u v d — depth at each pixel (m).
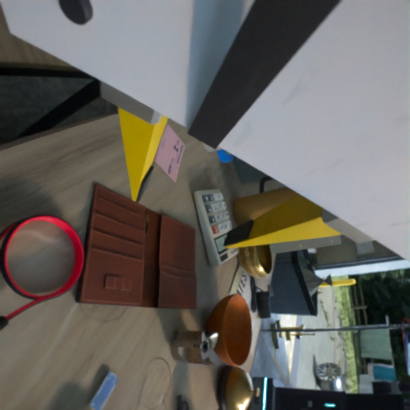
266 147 0.055
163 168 0.443
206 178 0.579
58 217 0.252
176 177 0.473
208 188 0.577
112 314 0.295
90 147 0.320
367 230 0.067
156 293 0.366
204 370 0.420
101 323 0.280
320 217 0.090
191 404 0.373
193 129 0.057
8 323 0.193
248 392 0.436
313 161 0.053
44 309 0.231
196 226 0.499
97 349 0.268
